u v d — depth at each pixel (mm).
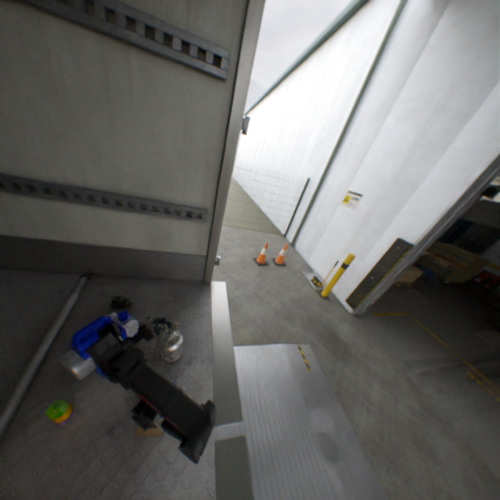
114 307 896
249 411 1353
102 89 610
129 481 461
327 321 2573
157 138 724
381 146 2643
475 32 1743
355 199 3014
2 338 664
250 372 1613
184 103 674
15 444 464
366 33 3112
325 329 2421
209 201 924
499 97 1555
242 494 488
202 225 998
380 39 2821
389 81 2608
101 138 690
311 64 4896
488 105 1617
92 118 650
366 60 3059
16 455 449
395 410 1682
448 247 5240
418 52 2251
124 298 891
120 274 1086
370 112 2886
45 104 605
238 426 1258
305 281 3411
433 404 1826
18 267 937
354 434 1424
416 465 1345
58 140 668
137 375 373
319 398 1582
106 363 394
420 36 2243
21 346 658
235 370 785
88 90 605
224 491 485
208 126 731
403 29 2468
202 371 748
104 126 670
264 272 3330
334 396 1654
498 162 1580
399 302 3603
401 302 3612
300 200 4705
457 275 5031
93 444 500
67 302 819
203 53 603
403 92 2395
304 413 1426
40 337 701
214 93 672
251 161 10518
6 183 695
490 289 5813
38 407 534
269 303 2611
